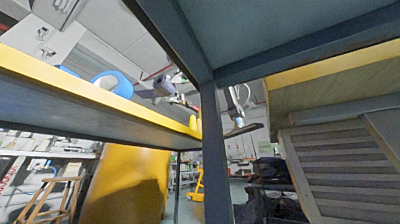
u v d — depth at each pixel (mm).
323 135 408
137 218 1164
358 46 131
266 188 937
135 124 432
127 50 3137
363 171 336
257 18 126
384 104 239
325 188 352
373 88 223
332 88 221
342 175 345
